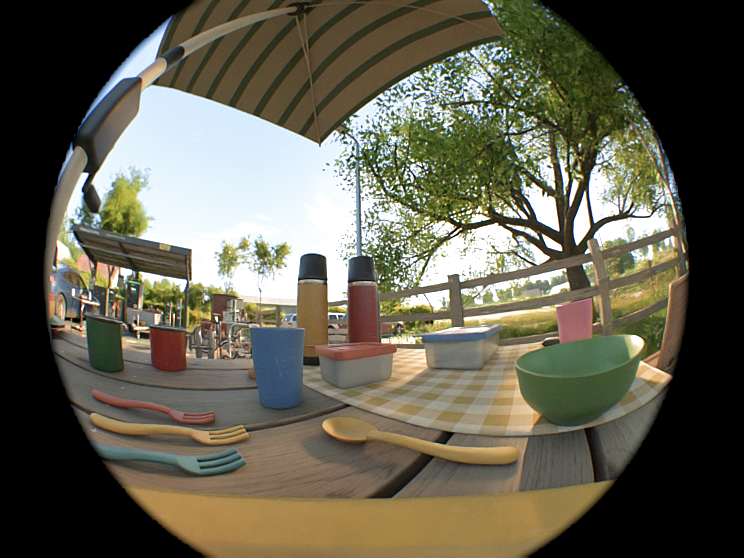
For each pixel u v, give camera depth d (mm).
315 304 488
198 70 437
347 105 1011
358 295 530
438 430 142
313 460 103
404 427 157
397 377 345
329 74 824
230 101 748
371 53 657
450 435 151
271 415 172
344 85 879
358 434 145
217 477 54
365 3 331
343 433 147
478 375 284
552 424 82
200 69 439
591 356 109
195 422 105
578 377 61
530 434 86
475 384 244
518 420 114
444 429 139
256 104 858
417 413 184
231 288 17565
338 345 373
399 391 266
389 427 160
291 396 204
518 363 145
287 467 89
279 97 890
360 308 521
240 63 551
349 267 569
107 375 71
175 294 13023
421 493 65
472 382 256
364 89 884
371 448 124
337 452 117
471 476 69
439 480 74
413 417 175
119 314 3492
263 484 64
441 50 565
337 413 196
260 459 91
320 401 232
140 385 113
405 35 524
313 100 1017
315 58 717
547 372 146
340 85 884
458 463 87
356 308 524
